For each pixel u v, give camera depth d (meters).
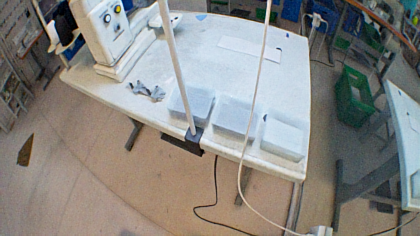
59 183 1.086
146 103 0.485
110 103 0.507
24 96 1.659
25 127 1.472
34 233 0.765
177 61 0.252
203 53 0.581
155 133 1.319
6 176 1.012
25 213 0.842
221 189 1.084
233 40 0.605
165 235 0.941
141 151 1.245
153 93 0.483
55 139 1.335
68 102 1.597
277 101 0.462
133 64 0.567
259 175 1.113
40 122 1.485
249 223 0.961
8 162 1.142
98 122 1.409
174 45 0.231
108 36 0.444
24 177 1.066
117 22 0.460
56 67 2.105
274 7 1.661
